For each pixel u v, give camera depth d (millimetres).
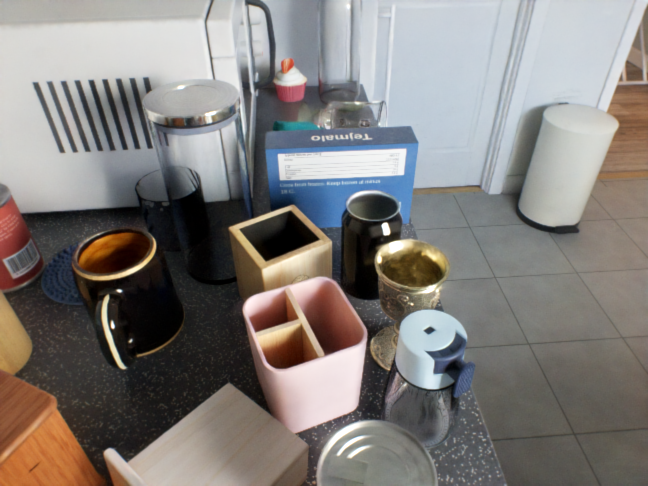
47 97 592
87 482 387
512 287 1877
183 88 505
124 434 444
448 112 2166
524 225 2180
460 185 2416
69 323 549
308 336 402
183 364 504
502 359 1616
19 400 330
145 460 365
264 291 483
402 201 658
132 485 339
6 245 558
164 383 486
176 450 373
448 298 1835
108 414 460
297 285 449
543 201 2074
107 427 450
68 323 549
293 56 1061
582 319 1748
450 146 2275
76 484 375
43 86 583
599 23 1911
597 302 1811
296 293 454
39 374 496
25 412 323
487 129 2232
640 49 3677
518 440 1397
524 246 2067
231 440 382
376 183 636
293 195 640
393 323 544
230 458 370
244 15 812
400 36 1945
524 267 1965
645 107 3130
